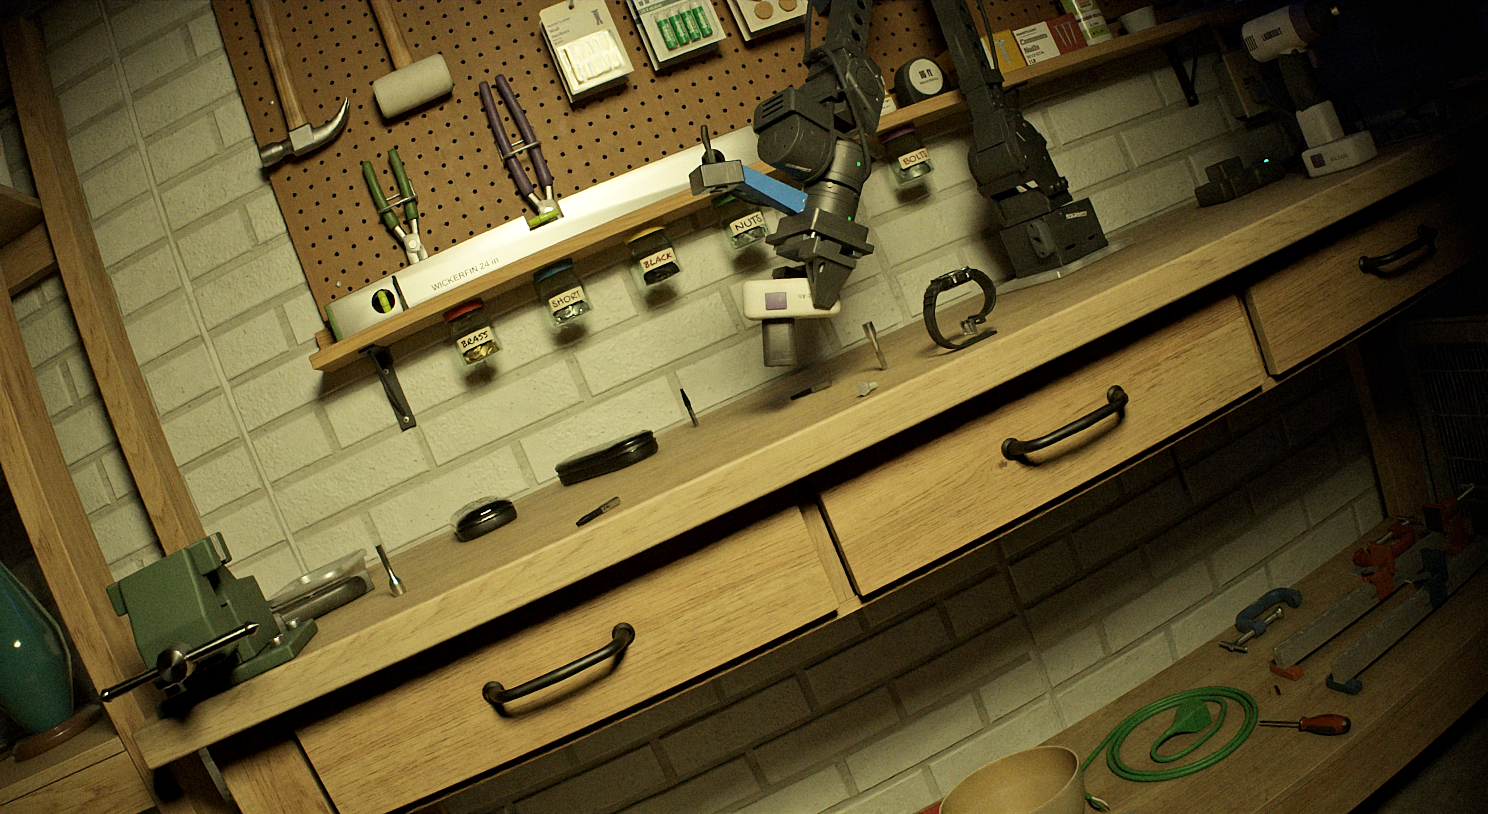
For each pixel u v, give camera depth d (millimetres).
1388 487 1654
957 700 1595
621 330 1478
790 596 992
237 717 845
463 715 939
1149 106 1617
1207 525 1669
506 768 967
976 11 1527
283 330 1387
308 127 1305
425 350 1428
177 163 1338
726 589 980
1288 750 1211
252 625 774
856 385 1074
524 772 1473
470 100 1393
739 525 980
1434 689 1189
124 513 1346
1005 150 1272
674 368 1494
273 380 1383
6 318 924
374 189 1345
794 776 1555
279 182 1347
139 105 1320
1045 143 1307
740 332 1510
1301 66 1148
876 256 1538
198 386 1362
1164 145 1625
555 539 907
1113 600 1638
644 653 968
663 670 972
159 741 830
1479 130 1088
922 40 1512
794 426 970
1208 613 1678
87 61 1296
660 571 968
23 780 891
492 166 1404
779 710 1540
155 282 1341
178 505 1284
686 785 1519
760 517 983
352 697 918
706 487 916
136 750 917
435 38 1402
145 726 833
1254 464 1683
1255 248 1014
